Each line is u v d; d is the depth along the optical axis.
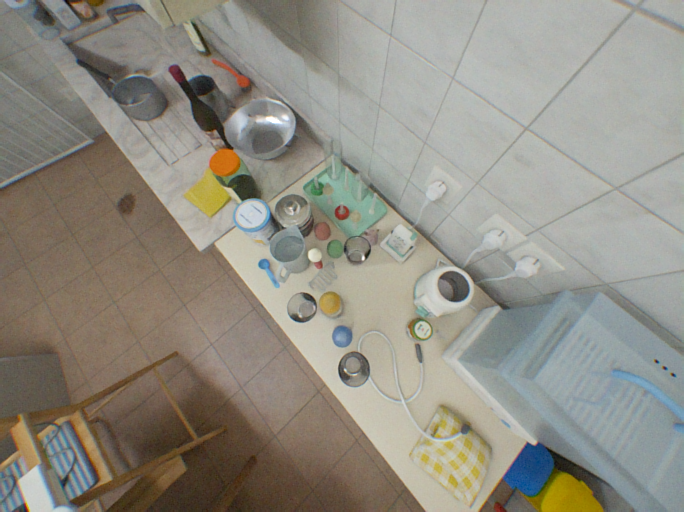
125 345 1.539
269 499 1.297
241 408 1.429
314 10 0.555
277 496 1.301
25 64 1.571
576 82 0.310
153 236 1.776
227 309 1.610
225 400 1.442
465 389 0.667
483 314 0.682
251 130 0.979
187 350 1.530
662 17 0.237
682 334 0.415
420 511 1.282
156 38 1.358
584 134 0.337
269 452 1.362
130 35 1.296
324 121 0.848
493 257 0.647
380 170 0.783
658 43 0.248
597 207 0.384
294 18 0.623
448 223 0.696
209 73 1.081
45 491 0.712
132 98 1.020
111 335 1.558
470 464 0.570
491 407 0.615
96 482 0.869
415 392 0.665
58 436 0.899
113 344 1.541
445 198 0.624
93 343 1.543
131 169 1.961
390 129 0.622
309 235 0.812
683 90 0.255
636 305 0.441
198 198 0.871
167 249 1.744
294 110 0.924
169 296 1.637
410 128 0.569
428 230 0.802
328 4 0.516
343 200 0.850
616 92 0.290
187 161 0.930
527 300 0.658
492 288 0.744
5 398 1.206
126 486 1.315
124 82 0.974
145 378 1.480
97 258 1.722
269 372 1.490
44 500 0.705
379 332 0.708
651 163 0.307
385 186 0.824
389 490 1.309
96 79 1.142
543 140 0.381
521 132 0.396
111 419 1.412
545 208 0.449
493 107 0.403
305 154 0.942
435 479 0.601
